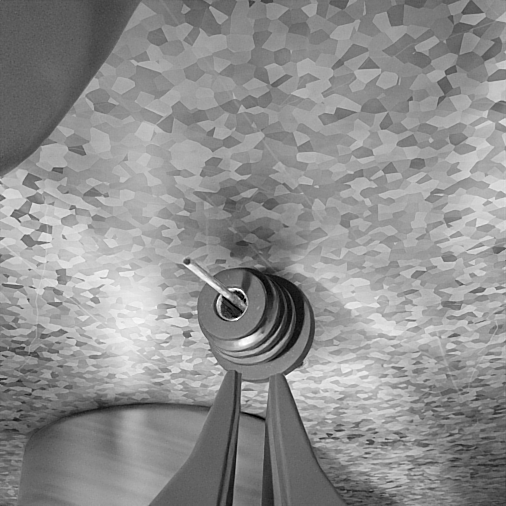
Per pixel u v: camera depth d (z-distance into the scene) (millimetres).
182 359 241
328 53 134
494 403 278
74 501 256
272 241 185
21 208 172
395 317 219
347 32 130
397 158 159
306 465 122
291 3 125
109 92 141
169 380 255
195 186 166
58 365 243
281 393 141
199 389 262
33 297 206
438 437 308
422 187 167
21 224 177
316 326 223
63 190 166
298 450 126
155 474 255
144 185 165
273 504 125
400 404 277
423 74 139
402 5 126
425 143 155
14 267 193
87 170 161
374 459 331
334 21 128
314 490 117
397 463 337
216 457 123
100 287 202
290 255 190
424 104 145
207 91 142
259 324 170
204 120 148
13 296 205
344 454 325
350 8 126
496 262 195
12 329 222
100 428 266
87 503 253
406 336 230
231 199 170
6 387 257
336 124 150
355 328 225
